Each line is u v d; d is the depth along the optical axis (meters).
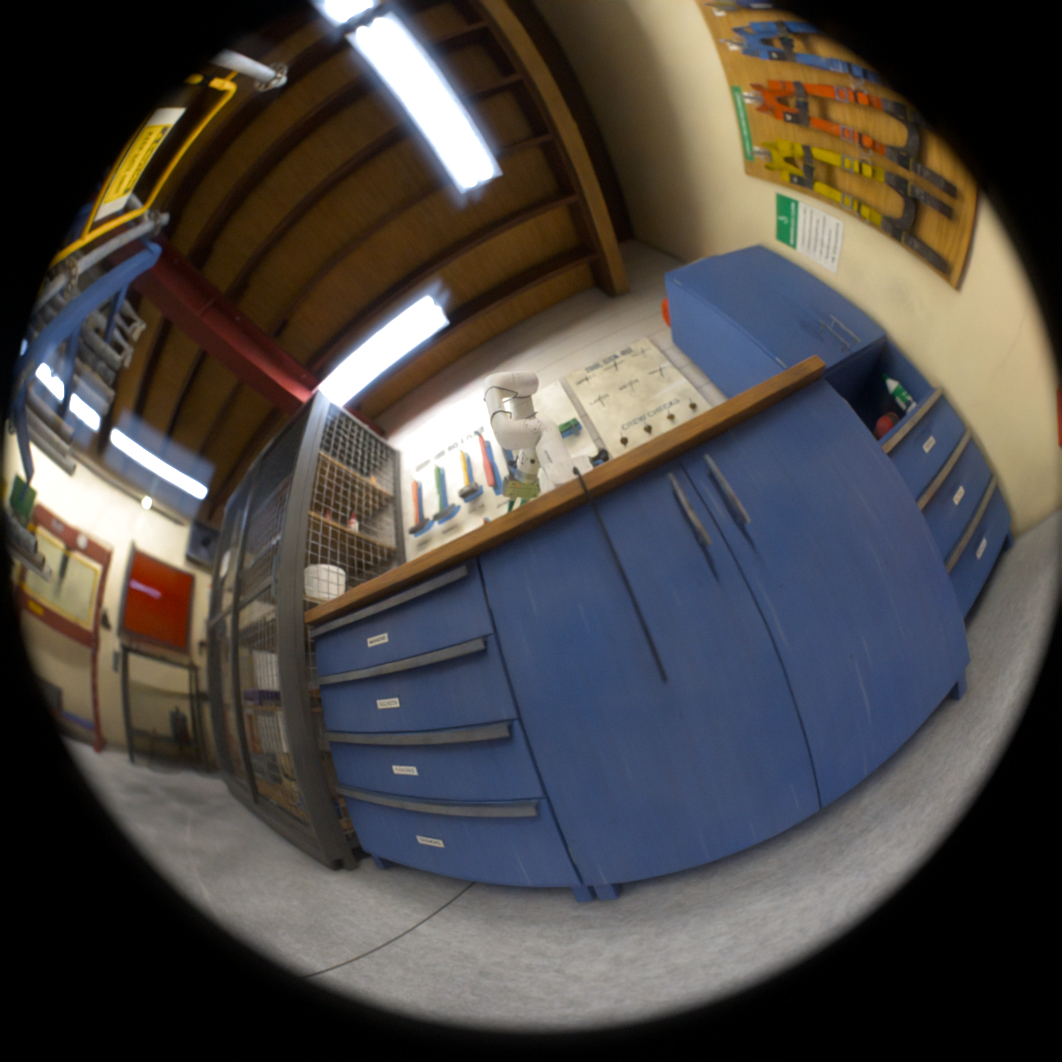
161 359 0.937
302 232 1.005
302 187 0.782
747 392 0.533
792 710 0.307
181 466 1.654
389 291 1.499
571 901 0.248
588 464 0.691
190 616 1.425
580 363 1.647
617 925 0.144
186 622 1.358
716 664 0.405
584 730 0.438
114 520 0.851
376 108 0.573
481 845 0.363
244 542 1.198
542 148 1.042
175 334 0.913
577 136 0.868
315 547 1.296
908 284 0.329
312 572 1.058
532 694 0.501
